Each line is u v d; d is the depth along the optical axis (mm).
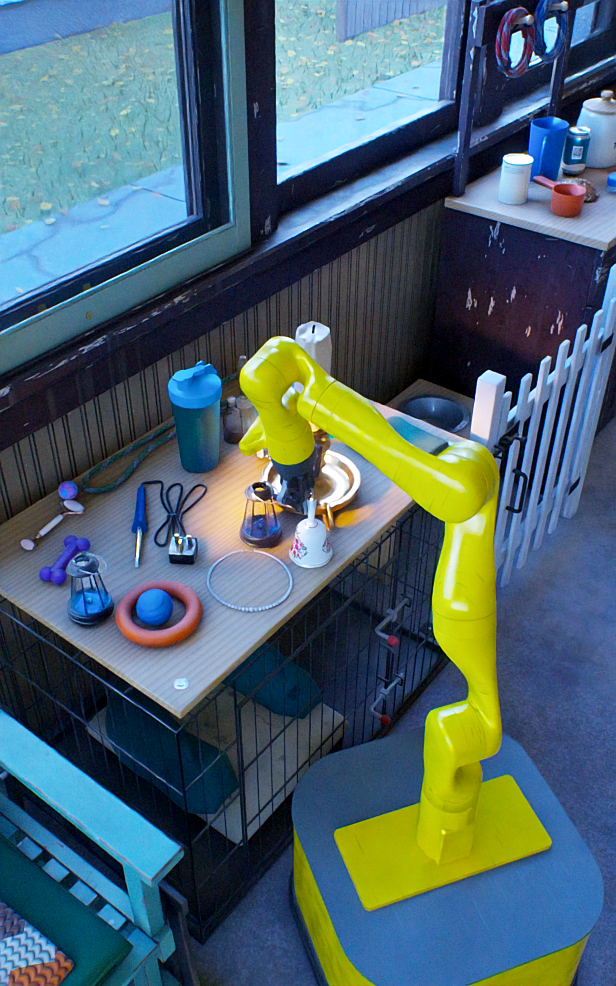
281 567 1672
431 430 1998
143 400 2039
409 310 2836
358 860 1618
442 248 2680
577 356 2258
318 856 1635
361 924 1541
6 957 1310
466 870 1603
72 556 1671
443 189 2676
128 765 2032
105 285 1789
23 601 1608
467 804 1520
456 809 1521
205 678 1476
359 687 2292
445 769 1452
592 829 2007
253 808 1951
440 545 2710
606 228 2418
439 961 1494
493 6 2307
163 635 1514
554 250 2467
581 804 2053
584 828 2008
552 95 2836
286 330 2362
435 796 1521
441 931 1532
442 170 2546
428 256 2799
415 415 2765
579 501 2863
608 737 2190
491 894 1580
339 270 2449
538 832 1658
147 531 1748
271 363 1352
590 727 2212
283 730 1726
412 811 1691
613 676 2332
